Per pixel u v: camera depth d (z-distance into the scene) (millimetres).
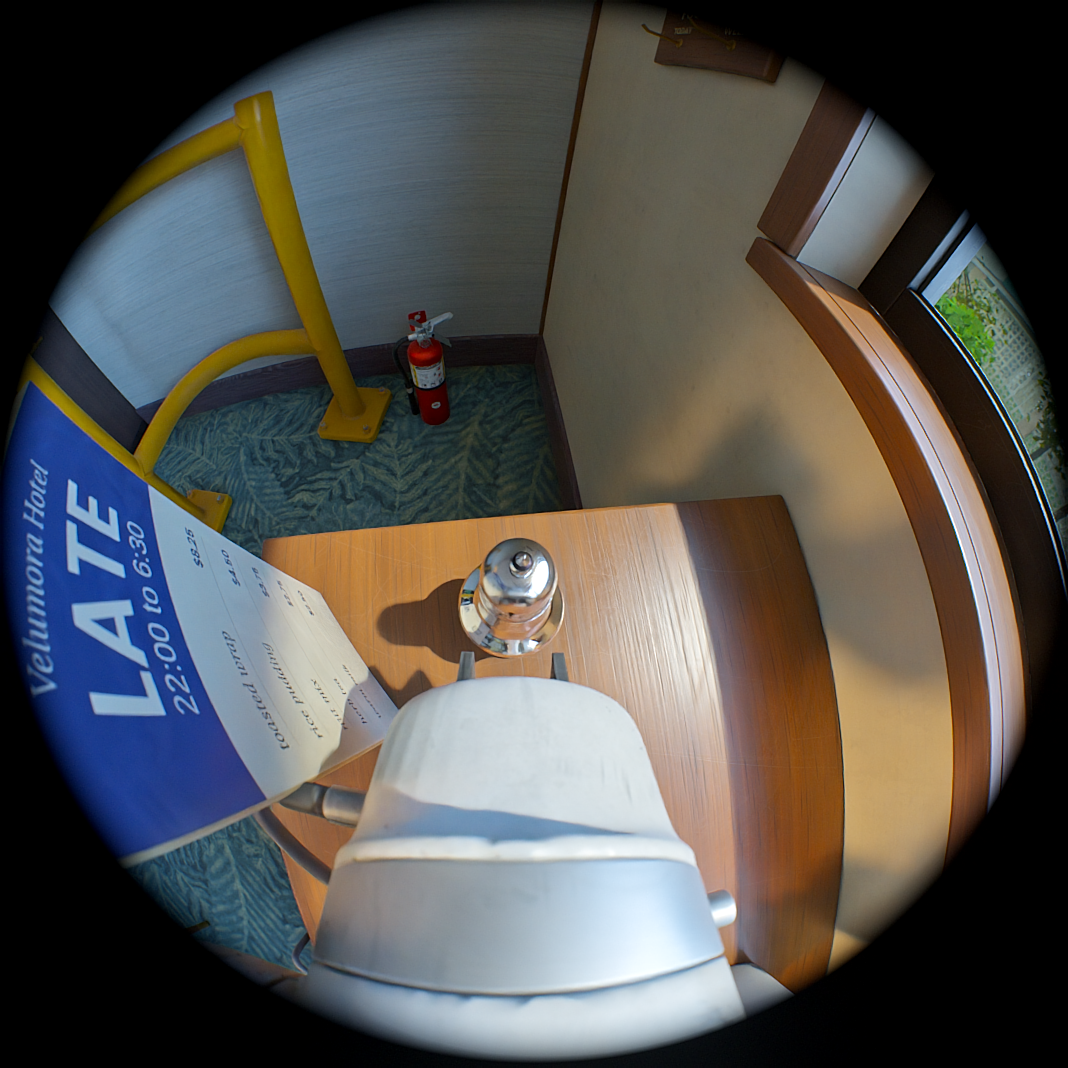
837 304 187
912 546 161
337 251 778
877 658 187
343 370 960
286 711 87
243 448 1098
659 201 375
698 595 243
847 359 173
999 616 97
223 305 783
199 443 1085
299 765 73
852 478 212
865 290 214
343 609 214
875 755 169
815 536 257
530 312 1146
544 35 303
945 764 104
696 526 265
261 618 113
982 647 89
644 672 219
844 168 117
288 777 65
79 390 600
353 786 171
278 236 507
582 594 236
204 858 523
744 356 314
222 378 1049
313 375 1184
